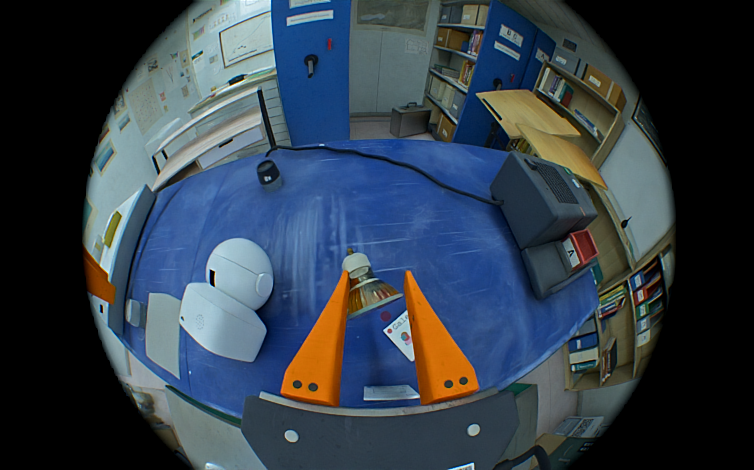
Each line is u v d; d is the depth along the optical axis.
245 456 0.091
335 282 0.228
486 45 0.747
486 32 0.640
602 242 0.725
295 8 0.443
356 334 0.198
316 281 0.226
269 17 0.736
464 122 1.434
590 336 0.602
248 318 0.143
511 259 0.260
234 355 0.117
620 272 0.511
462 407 0.051
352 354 0.185
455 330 0.204
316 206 0.285
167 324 0.146
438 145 0.402
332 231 0.264
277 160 0.343
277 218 0.269
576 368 0.631
